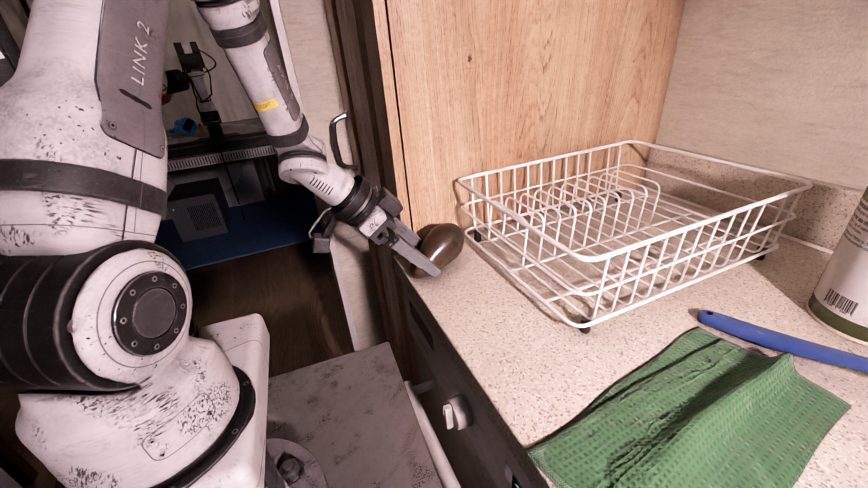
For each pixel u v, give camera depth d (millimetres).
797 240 624
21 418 204
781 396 372
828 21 542
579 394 396
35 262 188
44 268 184
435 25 546
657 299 521
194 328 351
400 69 552
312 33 808
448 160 647
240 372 306
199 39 2417
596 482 315
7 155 179
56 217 183
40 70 191
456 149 644
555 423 369
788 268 562
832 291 442
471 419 501
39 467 1348
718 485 307
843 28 531
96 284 185
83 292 180
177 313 226
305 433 459
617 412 370
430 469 410
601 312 506
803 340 407
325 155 485
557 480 319
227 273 2445
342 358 564
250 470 242
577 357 441
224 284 2331
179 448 226
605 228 712
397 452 430
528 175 708
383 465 418
